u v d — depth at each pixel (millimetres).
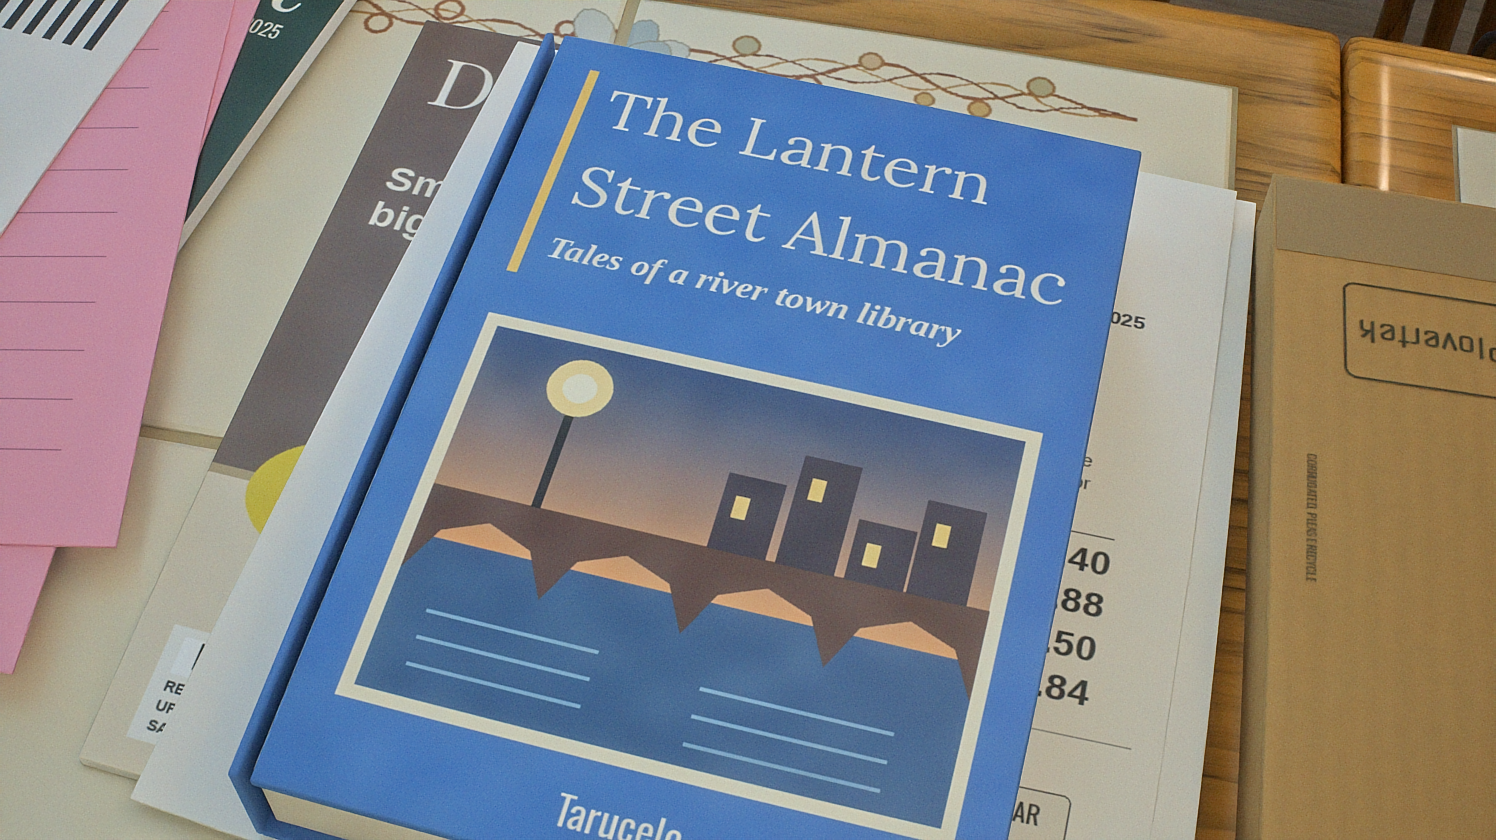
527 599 492
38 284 583
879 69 652
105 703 517
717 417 522
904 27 663
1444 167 633
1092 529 546
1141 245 602
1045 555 500
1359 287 566
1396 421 541
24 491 543
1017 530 504
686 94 585
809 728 473
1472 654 501
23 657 530
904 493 510
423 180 618
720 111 581
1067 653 525
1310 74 655
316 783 464
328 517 548
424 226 606
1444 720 490
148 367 567
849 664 483
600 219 558
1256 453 557
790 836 458
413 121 631
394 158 623
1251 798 492
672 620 489
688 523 504
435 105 635
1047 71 653
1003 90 648
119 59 633
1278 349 554
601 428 520
